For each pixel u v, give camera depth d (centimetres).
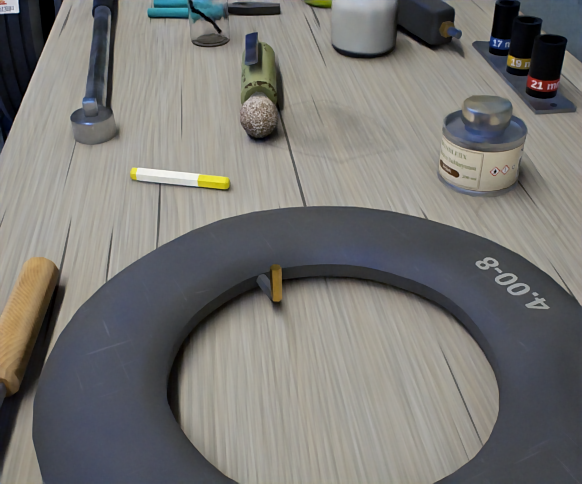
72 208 62.2
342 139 71.7
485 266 50.0
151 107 78.3
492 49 87.4
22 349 44.9
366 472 39.9
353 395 44.5
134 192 64.2
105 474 36.8
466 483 36.2
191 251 52.1
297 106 77.9
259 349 47.9
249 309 51.2
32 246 57.8
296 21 100.0
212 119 75.7
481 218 60.0
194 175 64.3
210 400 44.4
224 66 87.3
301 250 52.5
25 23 210.8
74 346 44.5
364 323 49.8
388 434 42.0
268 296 50.0
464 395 44.4
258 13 102.1
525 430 38.7
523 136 60.8
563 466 36.7
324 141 71.4
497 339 45.0
